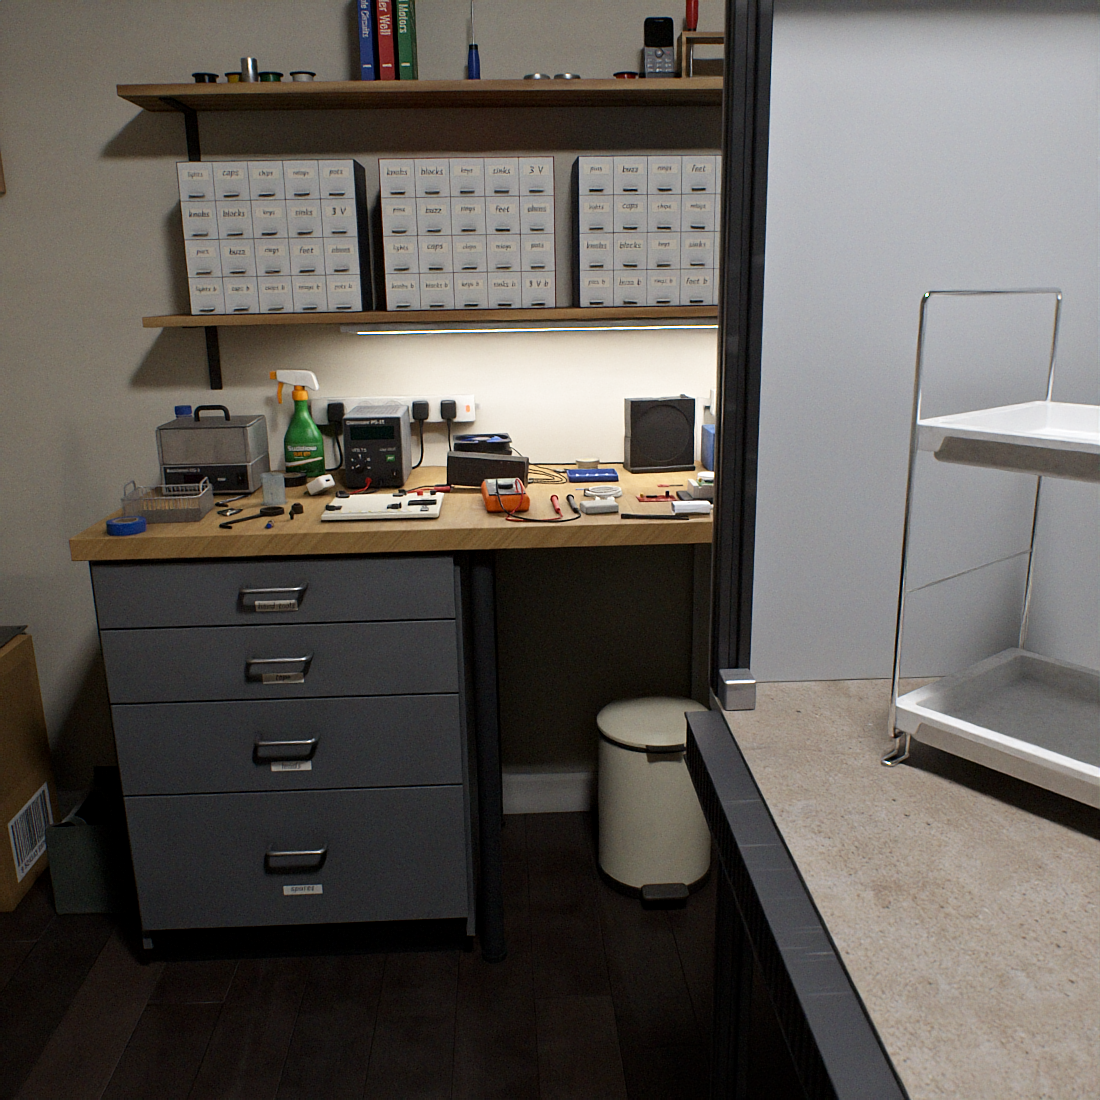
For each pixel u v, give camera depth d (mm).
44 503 2221
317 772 1783
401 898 1856
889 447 864
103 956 1949
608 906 2087
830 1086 469
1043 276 831
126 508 1747
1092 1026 488
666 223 1963
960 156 805
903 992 515
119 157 2047
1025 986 517
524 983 1860
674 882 2097
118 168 2053
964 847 645
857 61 784
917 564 892
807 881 612
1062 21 781
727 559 853
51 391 2160
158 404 2179
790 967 540
